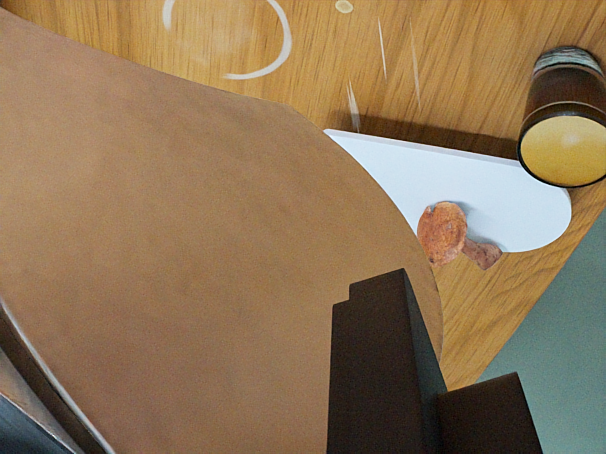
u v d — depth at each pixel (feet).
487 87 1.342
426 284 0.376
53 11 1.417
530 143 1.163
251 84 1.469
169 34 1.409
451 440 0.188
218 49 1.414
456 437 0.189
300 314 0.306
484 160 1.368
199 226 0.323
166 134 0.376
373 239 0.388
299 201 0.384
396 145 1.390
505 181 1.395
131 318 0.257
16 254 0.254
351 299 0.219
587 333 3.413
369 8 1.267
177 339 0.260
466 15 1.231
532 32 1.224
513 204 1.441
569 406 3.179
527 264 1.711
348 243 0.373
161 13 1.371
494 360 3.265
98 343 0.240
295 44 1.366
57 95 0.356
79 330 0.240
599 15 1.161
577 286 3.562
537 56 1.260
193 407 0.237
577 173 1.188
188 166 0.360
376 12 1.270
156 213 0.316
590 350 3.361
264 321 0.291
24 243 0.260
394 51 1.328
